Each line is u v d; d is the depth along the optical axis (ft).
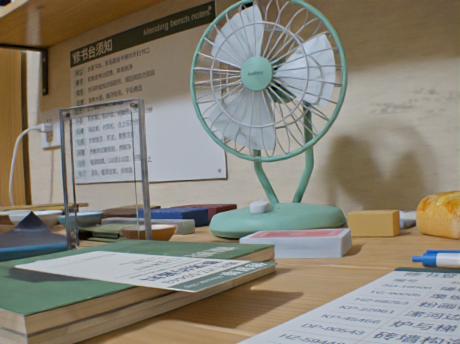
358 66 2.311
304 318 0.744
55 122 3.773
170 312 0.916
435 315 0.684
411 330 0.634
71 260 1.128
